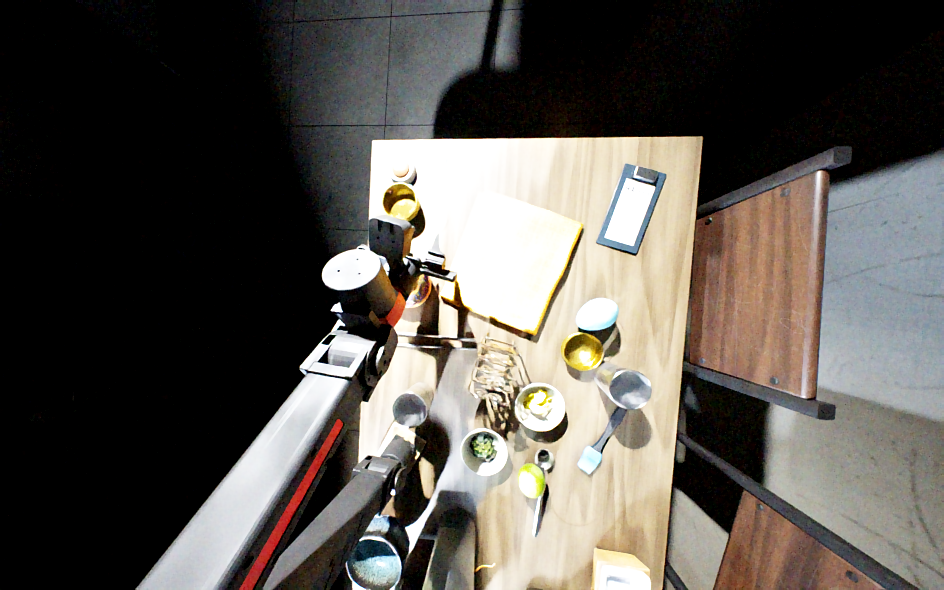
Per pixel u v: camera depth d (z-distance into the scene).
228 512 0.145
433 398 0.491
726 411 0.697
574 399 0.462
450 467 0.492
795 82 0.971
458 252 0.464
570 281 0.456
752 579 0.438
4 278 1.506
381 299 0.252
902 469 0.403
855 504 0.449
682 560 0.806
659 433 0.447
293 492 0.164
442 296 0.469
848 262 0.480
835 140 0.511
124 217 1.398
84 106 1.408
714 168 0.791
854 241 0.474
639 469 0.453
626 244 0.440
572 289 0.456
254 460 0.166
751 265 0.373
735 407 0.673
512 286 0.453
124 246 1.404
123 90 1.377
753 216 0.371
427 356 0.490
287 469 0.163
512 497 0.480
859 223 0.469
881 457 0.424
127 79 1.370
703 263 0.456
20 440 1.216
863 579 0.327
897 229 0.425
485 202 0.456
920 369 0.393
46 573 1.254
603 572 0.420
